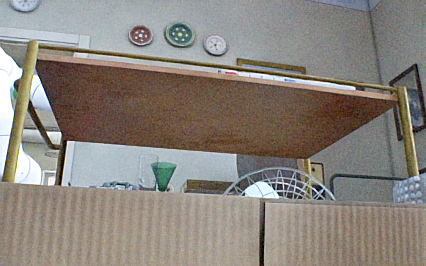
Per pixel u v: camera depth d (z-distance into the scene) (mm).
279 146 1004
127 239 317
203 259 324
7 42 3010
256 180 1492
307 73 3477
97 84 683
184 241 325
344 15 3793
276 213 343
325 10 3758
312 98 725
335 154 3286
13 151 542
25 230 304
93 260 308
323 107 763
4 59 1389
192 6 3434
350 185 3228
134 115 819
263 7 3601
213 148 1029
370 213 363
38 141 8194
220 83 674
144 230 321
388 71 3528
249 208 342
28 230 304
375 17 3781
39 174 1456
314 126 863
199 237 328
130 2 3312
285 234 341
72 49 614
